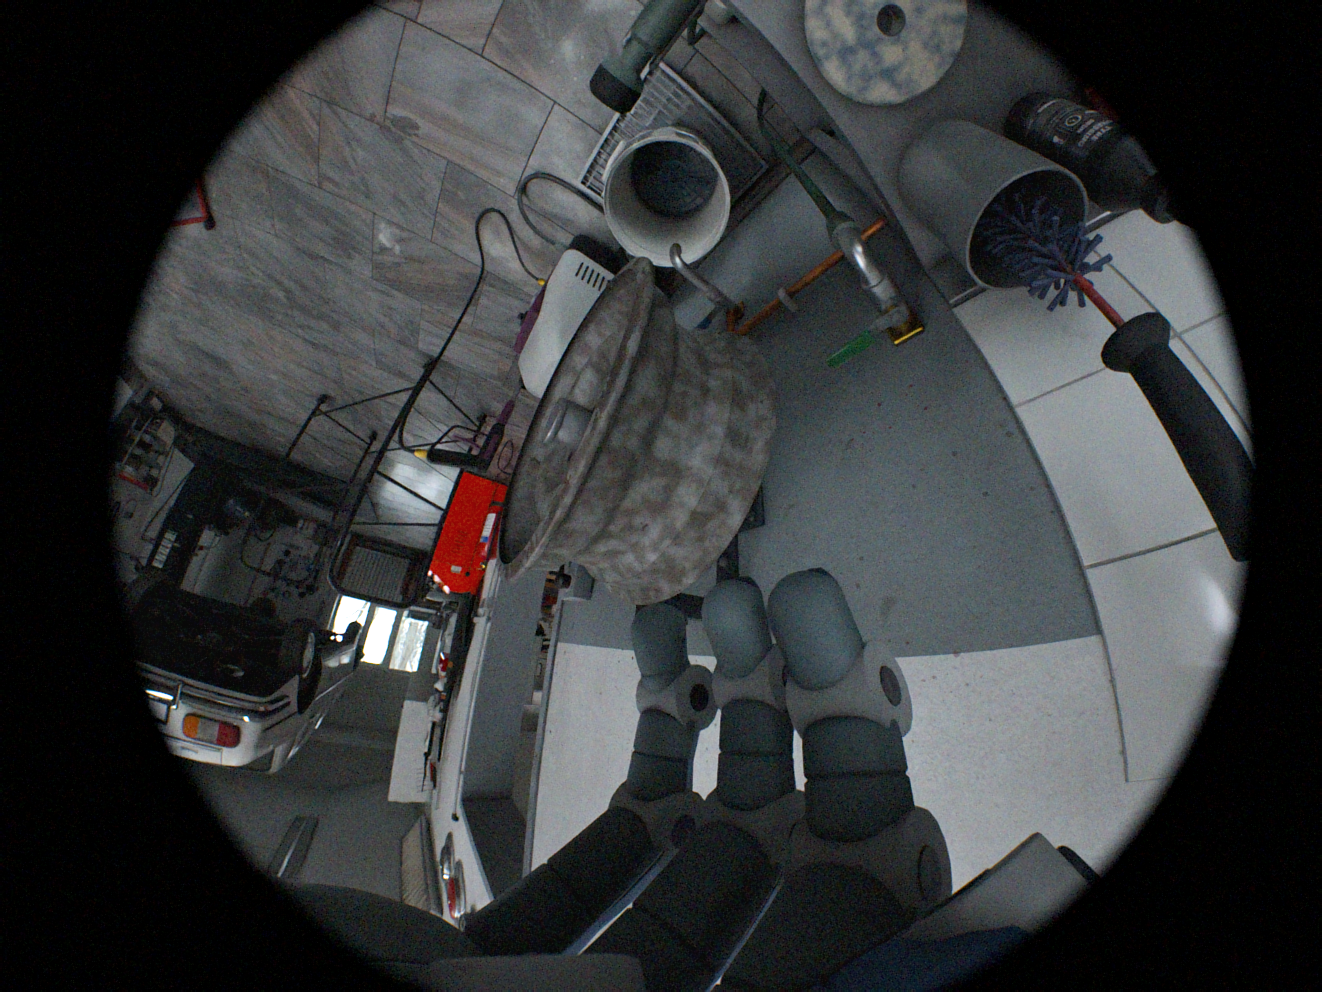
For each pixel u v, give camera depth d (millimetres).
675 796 89
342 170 737
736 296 726
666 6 156
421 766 2176
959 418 283
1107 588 154
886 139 227
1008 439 242
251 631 2265
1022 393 236
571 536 256
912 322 337
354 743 3860
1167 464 137
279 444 2417
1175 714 95
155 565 1776
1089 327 194
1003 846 141
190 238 719
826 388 433
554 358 840
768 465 475
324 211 844
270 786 2619
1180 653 105
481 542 1959
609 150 812
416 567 5921
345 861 1976
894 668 77
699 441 287
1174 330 137
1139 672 122
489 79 608
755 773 79
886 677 72
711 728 389
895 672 76
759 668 98
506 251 1100
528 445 521
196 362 1382
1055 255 140
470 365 1635
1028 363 235
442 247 1062
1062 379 209
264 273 996
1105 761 119
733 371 308
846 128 226
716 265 887
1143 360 103
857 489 352
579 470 208
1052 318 222
